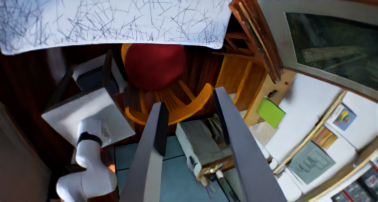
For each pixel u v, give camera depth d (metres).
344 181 0.650
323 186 0.894
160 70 0.879
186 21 0.502
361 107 0.712
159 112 0.079
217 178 1.656
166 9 0.449
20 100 0.927
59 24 0.331
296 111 1.270
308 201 0.881
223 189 1.541
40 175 1.293
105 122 0.706
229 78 1.651
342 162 0.837
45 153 1.371
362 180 0.576
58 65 0.971
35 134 1.180
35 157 1.272
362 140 0.696
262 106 1.177
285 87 1.238
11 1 0.210
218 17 0.539
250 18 0.554
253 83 1.331
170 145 1.943
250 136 0.051
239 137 0.052
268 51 0.722
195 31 0.541
